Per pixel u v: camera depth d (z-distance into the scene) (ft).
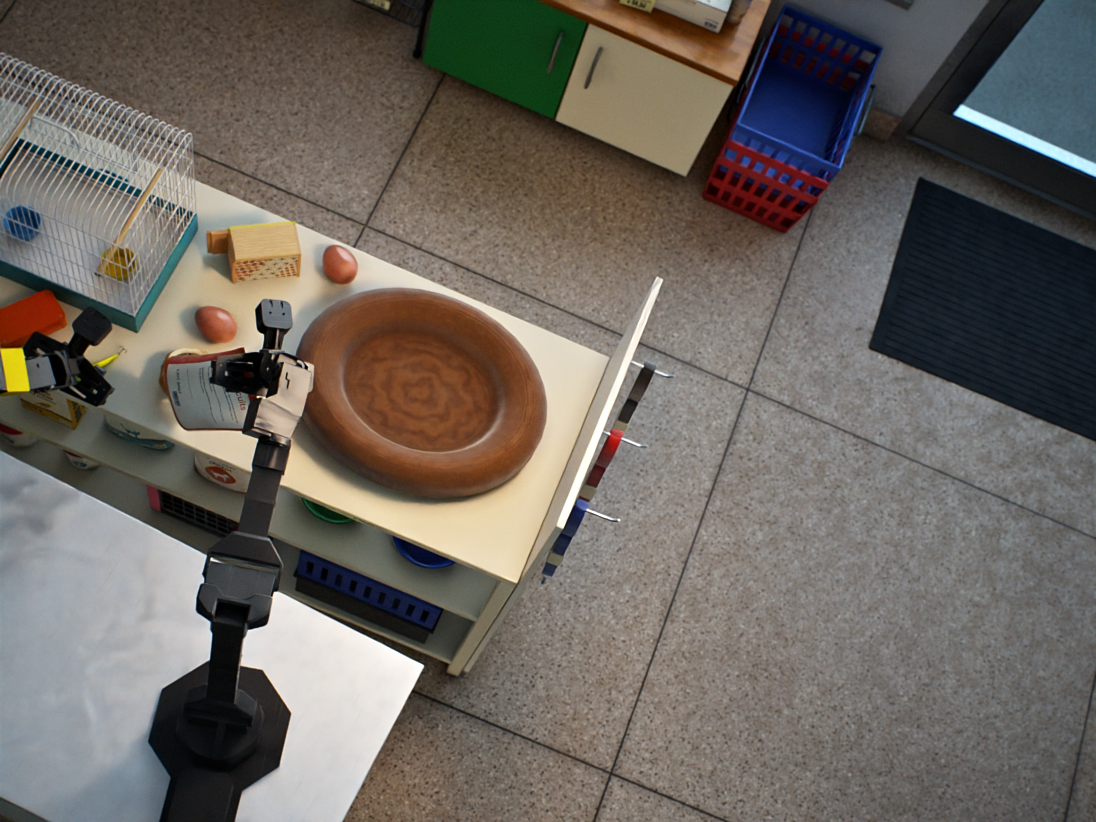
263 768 7.412
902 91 12.184
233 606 6.318
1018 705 10.963
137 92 11.455
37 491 7.749
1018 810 10.646
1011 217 12.693
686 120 11.261
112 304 8.115
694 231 11.999
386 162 11.664
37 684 7.377
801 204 11.724
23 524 7.668
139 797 7.269
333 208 11.410
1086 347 12.320
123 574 7.673
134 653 7.530
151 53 11.614
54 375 7.271
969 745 10.763
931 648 10.999
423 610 9.218
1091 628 11.334
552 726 10.196
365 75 11.938
